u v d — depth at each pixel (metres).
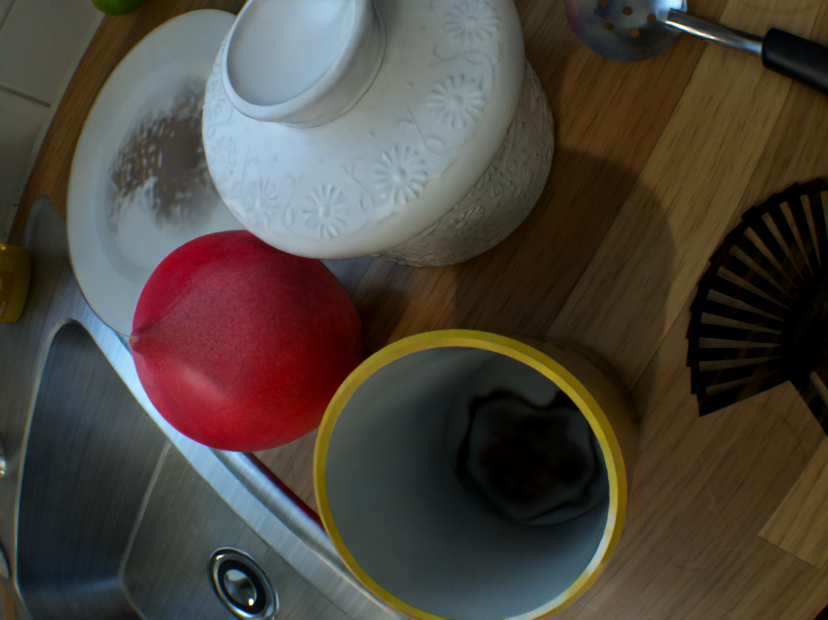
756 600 0.169
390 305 0.247
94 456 0.420
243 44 0.157
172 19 0.318
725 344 0.197
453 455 0.219
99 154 0.330
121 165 0.325
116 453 0.443
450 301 0.238
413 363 0.158
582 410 0.124
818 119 0.195
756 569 0.173
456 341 0.137
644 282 0.212
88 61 0.379
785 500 0.175
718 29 0.208
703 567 0.181
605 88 0.230
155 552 0.487
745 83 0.209
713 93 0.213
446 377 0.200
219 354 0.163
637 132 0.222
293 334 0.174
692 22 0.211
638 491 0.198
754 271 0.197
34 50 0.345
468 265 0.238
